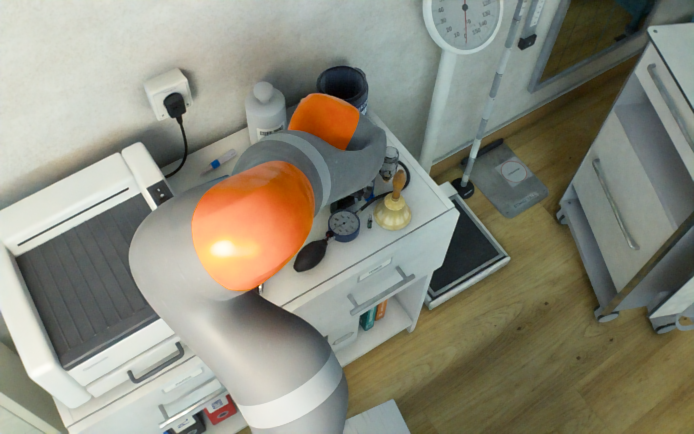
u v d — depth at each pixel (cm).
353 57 155.2
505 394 192.2
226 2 120.0
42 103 112.7
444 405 190.1
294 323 76.1
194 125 140.9
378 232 135.5
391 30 155.6
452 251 210.8
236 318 74.3
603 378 195.4
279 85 147.4
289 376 72.1
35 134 117.0
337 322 147.0
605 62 248.4
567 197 215.2
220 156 144.8
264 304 78.2
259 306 77.4
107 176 116.7
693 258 171.2
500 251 211.7
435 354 198.5
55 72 109.5
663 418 188.9
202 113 139.5
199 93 134.3
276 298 126.9
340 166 93.4
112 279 110.4
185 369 118.9
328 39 144.9
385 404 127.5
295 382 72.1
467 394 192.0
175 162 143.6
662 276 178.6
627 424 187.8
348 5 140.1
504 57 174.5
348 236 131.6
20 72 105.2
